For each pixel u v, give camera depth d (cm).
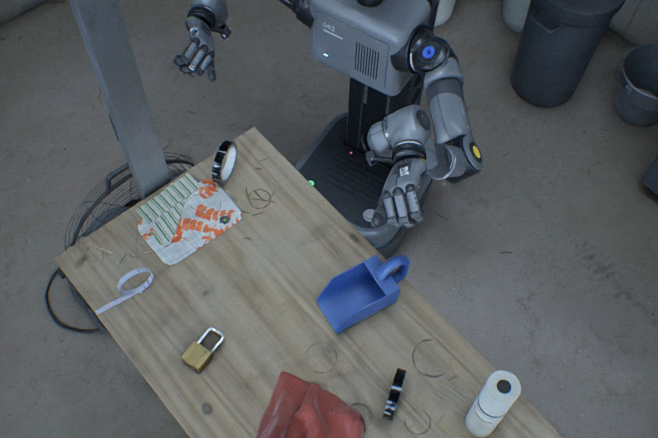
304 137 310.4
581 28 277.4
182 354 174.7
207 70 176.7
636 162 307.4
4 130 309.3
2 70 324.4
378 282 175.1
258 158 201.3
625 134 314.1
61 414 253.6
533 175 303.4
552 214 294.8
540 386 261.4
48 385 258.3
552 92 310.3
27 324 268.8
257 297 181.9
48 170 300.3
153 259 186.3
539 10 282.0
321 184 269.8
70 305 272.6
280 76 325.7
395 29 192.8
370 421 168.0
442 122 184.9
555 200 297.9
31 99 317.2
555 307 275.8
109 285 182.7
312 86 323.3
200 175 198.4
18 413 253.5
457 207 295.6
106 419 253.1
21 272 278.6
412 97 242.4
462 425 167.9
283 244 189.0
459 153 174.9
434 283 279.6
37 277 277.7
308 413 166.1
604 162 307.1
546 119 317.1
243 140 204.1
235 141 203.9
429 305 181.7
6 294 274.3
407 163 144.1
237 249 188.1
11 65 325.8
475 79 326.9
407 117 148.3
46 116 313.1
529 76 308.2
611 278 281.9
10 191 295.3
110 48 152.1
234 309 180.3
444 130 184.3
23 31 335.3
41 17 339.5
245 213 193.1
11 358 262.7
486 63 331.3
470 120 316.1
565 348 268.2
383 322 179.4
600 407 258.2
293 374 172.8
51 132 309.2
